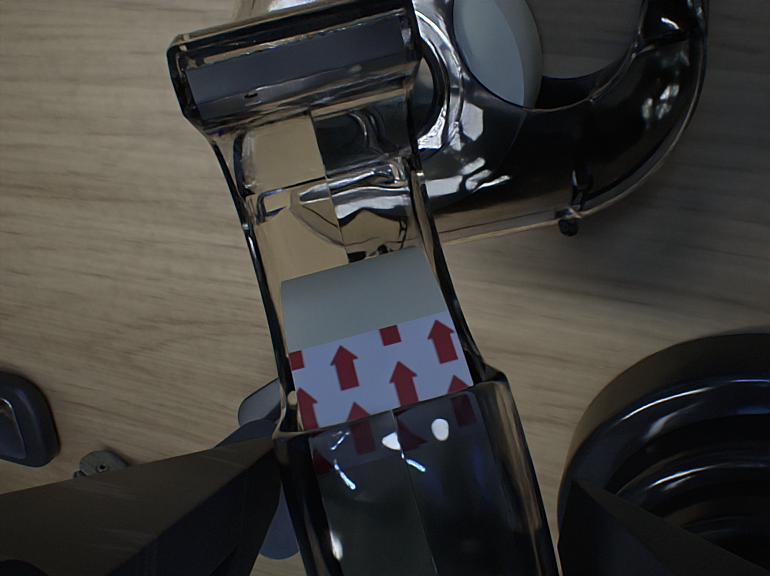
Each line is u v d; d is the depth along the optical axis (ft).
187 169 0.725
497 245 0.655
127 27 0.681
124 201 0.766
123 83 0.708
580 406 0.695
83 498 0.238
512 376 0.705
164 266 0.785
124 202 0.767
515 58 0.510
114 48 0.695
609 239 0.621
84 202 0.784
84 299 0.843
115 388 0.888
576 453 0.648
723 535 0.525
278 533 0.680
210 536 0.269
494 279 0.670
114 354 0.864
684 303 0.622
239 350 0.800
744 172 0.564
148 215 0.764
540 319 0.671
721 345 0.607
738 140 0.556
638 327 0.645
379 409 0.296
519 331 0.683
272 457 0.338
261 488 0.328
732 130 0.555
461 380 0.299
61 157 0.769
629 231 0.612
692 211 0.589
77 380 0.904
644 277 0.624
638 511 0.315
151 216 0.763
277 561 0.925
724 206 0.579
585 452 0.640
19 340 0.909
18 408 0.922
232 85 0.272
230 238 0.743
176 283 0.789
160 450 0.908
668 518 0.559
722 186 0.574
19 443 0.945
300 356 0.310
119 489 0.252
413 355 0.305
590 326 0.659
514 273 0.661
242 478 0.297
